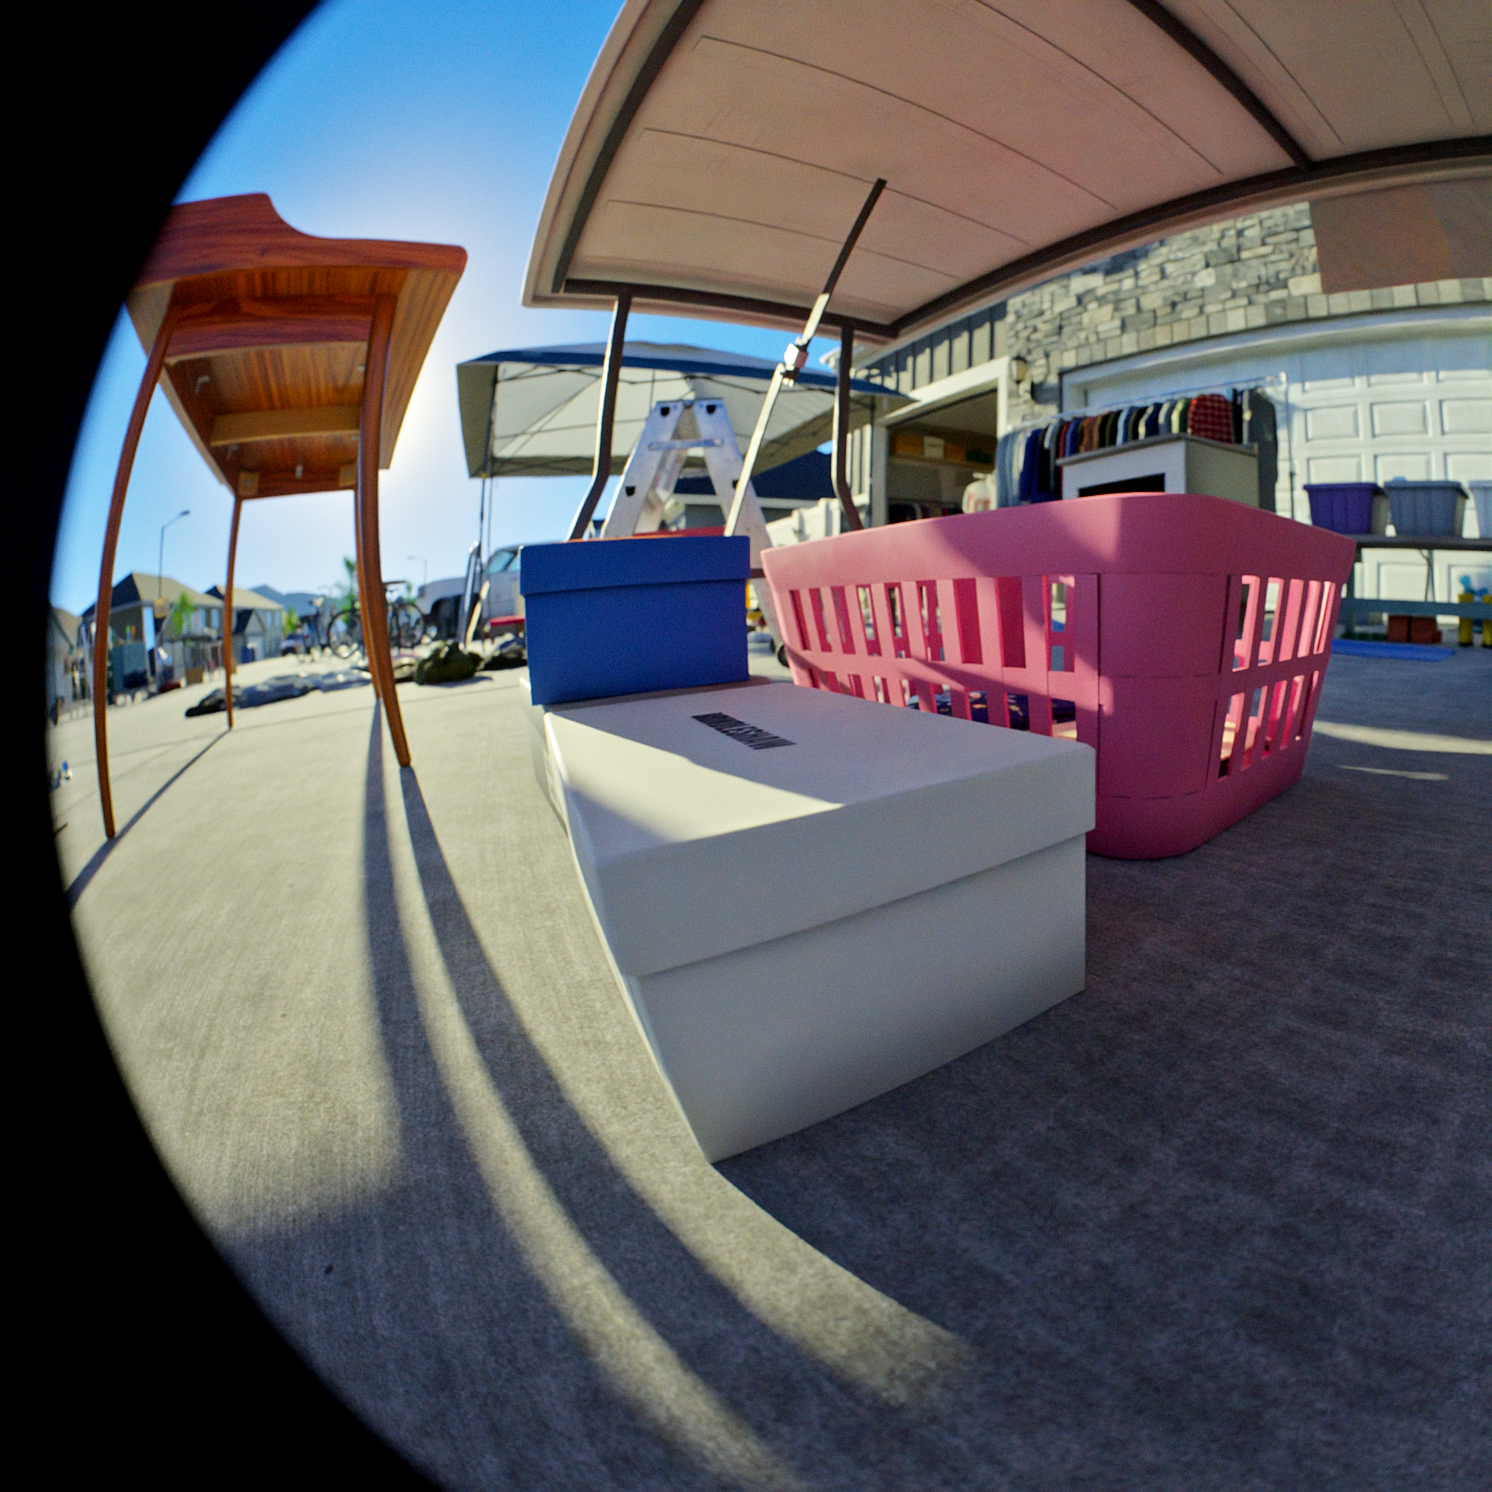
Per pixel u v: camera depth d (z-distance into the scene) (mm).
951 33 362
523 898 327
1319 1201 155
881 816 206
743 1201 149
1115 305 5940
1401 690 1231
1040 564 422
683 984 161
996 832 242
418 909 273
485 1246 86
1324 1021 256
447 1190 98
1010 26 357
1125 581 390
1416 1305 103
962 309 1028
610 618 423
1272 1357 98
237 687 1198
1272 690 509
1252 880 415
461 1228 87
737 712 366
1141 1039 256
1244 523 399
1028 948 266
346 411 693
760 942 176
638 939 147
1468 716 945
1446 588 4657
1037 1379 97
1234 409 4439
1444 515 2278
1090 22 355
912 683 851
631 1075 198
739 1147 171
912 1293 125
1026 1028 266
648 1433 51
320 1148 71
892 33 351
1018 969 263
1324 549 528
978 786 234
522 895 331
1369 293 4303
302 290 289
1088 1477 65
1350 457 5042
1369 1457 57
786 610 656
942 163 591
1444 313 4007
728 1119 169
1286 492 5488
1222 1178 172
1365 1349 93
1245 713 476
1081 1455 72
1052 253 824
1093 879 427
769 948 182
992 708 490
